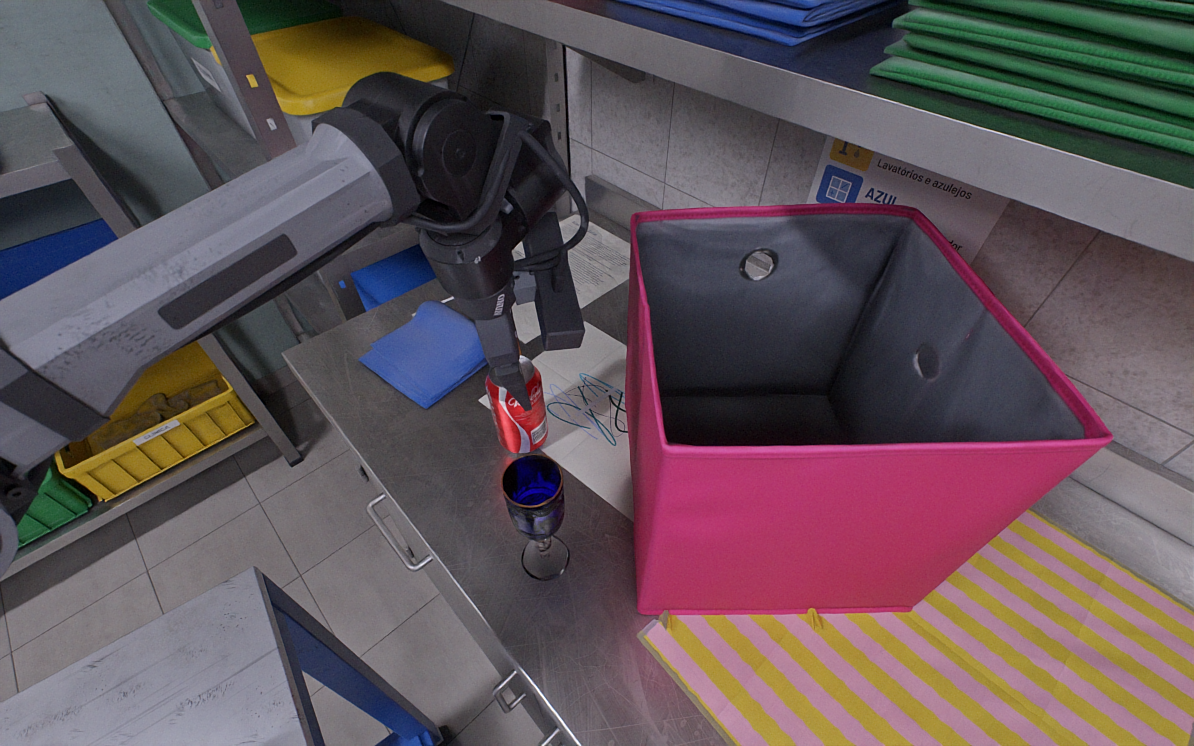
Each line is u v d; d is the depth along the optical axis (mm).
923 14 317
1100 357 562
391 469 635
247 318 1709
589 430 673
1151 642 503
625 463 640
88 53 1164
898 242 525
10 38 1079
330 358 761
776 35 386
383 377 728
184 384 1639
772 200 757
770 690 476
